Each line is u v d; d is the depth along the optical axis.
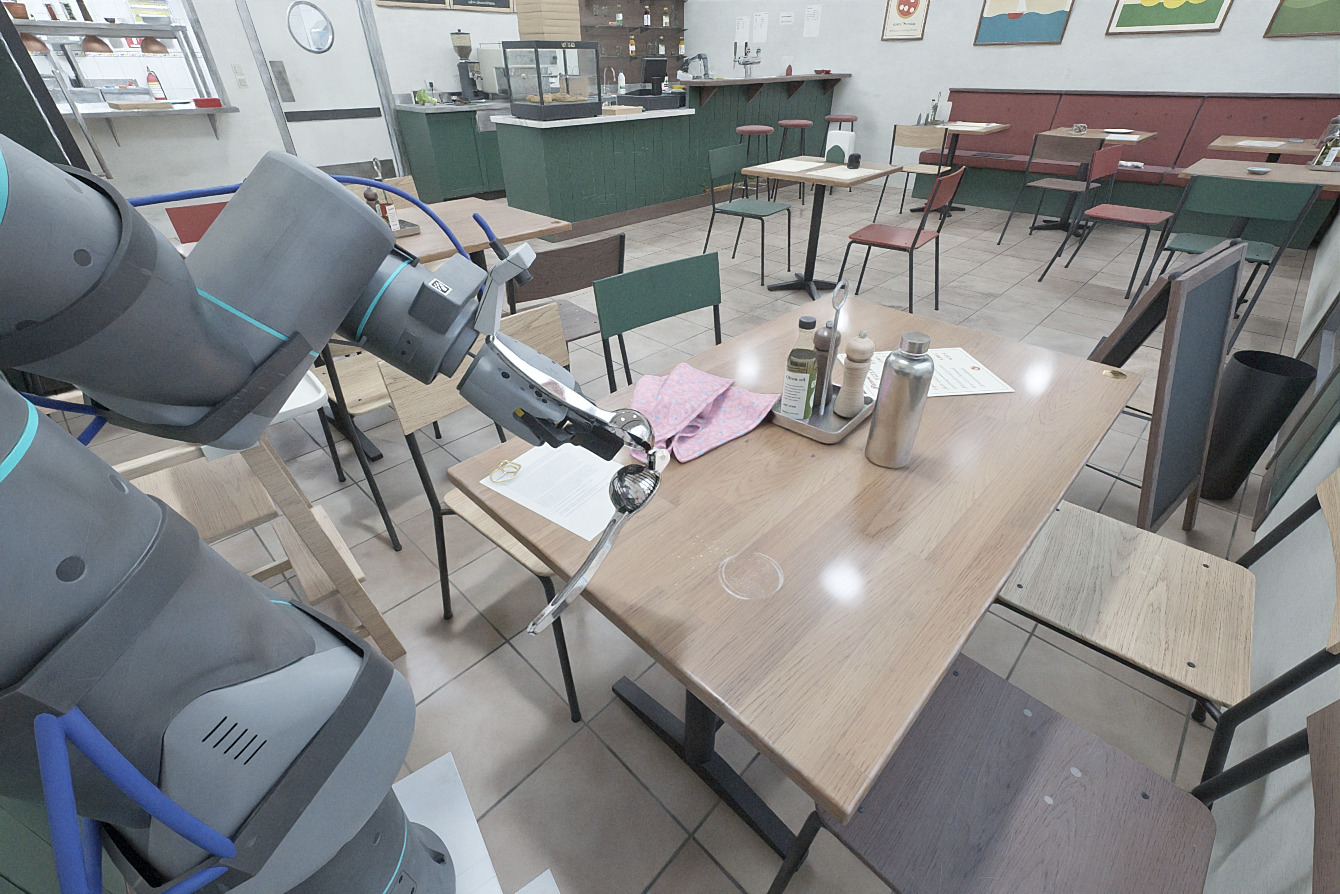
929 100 6.294
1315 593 1.232
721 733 1.359
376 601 1.692
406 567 1.803
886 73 6.481
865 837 0.774
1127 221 3.590
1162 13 4.893
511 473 0.950
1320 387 2.051
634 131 5.080
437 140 5.696
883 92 6.576
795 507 0.881
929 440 1.032
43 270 0.272
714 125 5.739
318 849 0.305
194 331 0.355
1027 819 0.793
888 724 0.596
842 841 0.774
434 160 5.740
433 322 0.520
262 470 1.123
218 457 1.055
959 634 0.688
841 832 0.779
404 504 2.057
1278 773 1.003
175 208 2.367
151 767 0.236
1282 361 1.937
